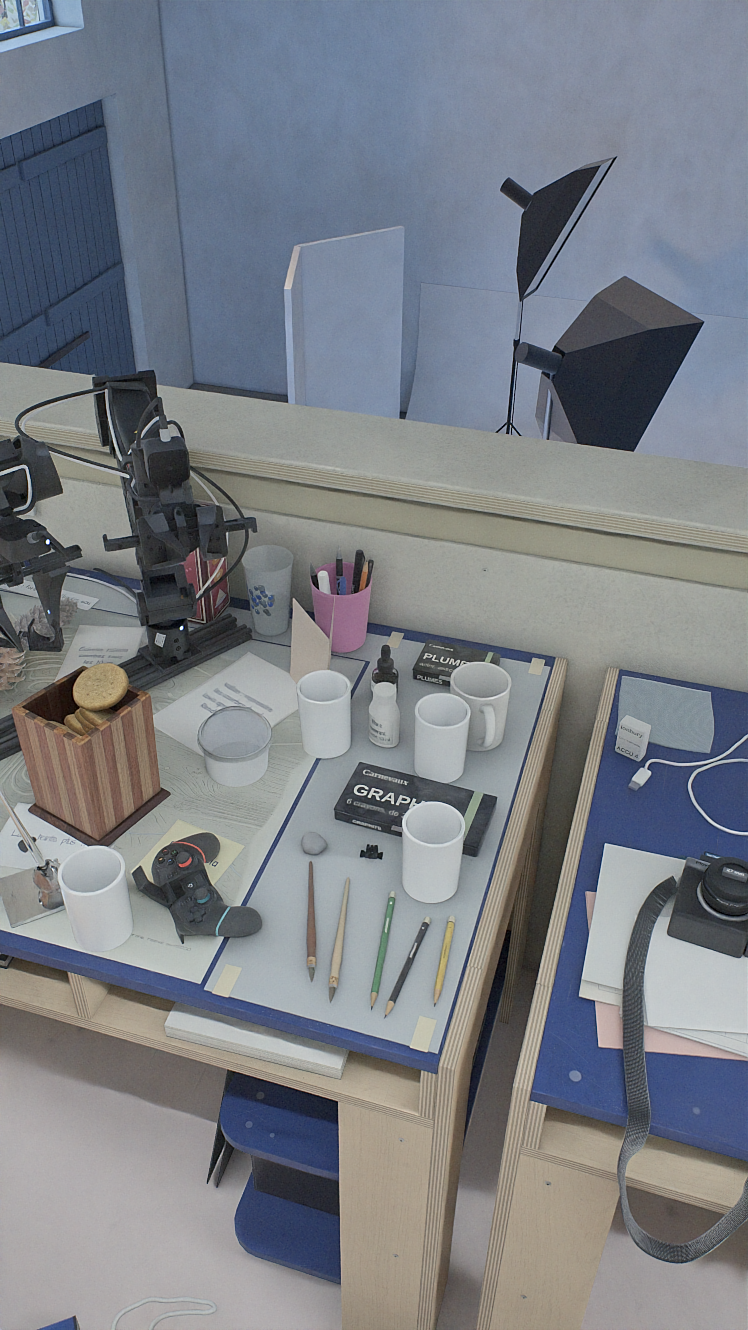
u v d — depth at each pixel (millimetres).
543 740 1532
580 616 1635
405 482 1568
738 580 1532
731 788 1459
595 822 1407
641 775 1466
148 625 1593
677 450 10816
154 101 10446
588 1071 1127
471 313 11009
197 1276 1690
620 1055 1142
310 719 1455
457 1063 1137
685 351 6722
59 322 9865
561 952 1245
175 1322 1639
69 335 10061
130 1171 1819
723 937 1216
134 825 1394
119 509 1774
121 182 10249
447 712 1465
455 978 1214
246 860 1349
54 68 8852
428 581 1679
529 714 1574
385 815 1384
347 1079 1233
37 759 1336
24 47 8440
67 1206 1773
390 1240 1390
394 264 9205
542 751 1515
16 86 8434
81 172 9759
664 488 1551
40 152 9117
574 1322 1373
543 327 10875
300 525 1688
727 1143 1068
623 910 1282
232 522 1260
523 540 1595
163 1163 1830
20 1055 1986
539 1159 1179
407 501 1614
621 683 1633
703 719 1570
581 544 1571
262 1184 1645
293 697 1599
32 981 1332
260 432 1678
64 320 9936
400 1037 1155
